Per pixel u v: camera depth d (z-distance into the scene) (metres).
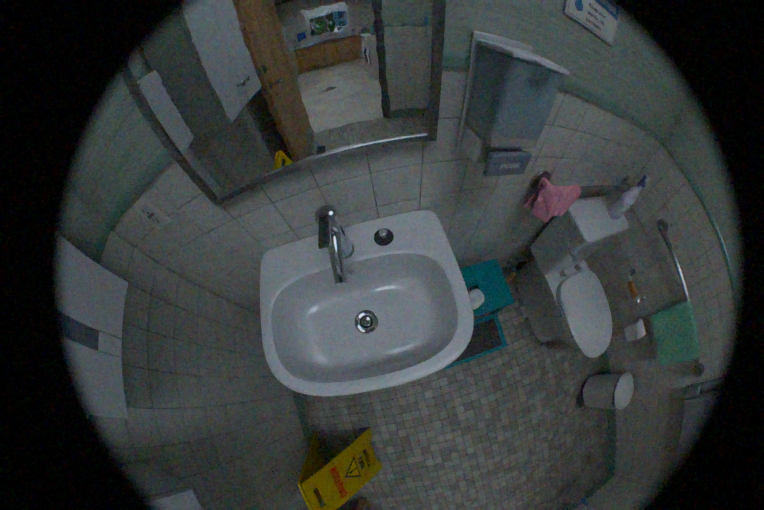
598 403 0.765
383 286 0.614
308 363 0.506
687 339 0.269
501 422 0.979
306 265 0.503
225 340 0.644
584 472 0.646
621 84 0.164
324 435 0.989
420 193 0.508
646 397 0.502
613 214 0.572
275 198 0.389
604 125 0.310
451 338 0.434
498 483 0.782
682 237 0.337
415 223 0.537
